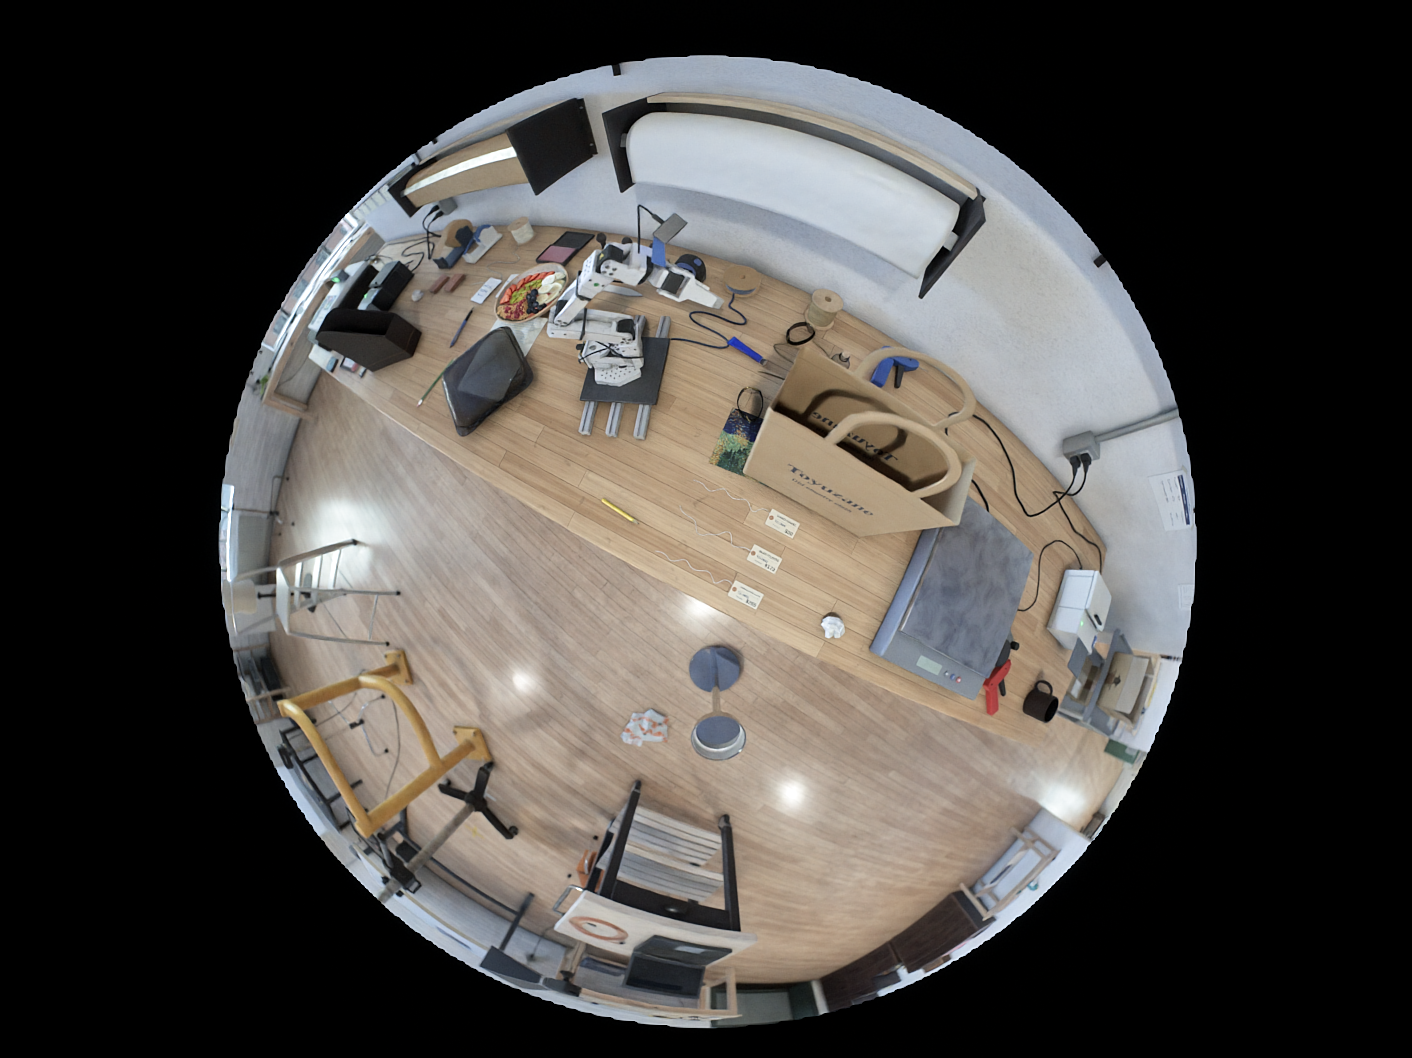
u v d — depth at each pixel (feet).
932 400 2.136
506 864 4.832
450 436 2.125
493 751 4.973
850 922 4.740
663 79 0.469
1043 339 1.176
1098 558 2.093
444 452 2.121
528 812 4.920
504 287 1.967
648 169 1.063
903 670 2.066
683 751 4.996
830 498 1.690
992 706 1.975
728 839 4.183
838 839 4.905
